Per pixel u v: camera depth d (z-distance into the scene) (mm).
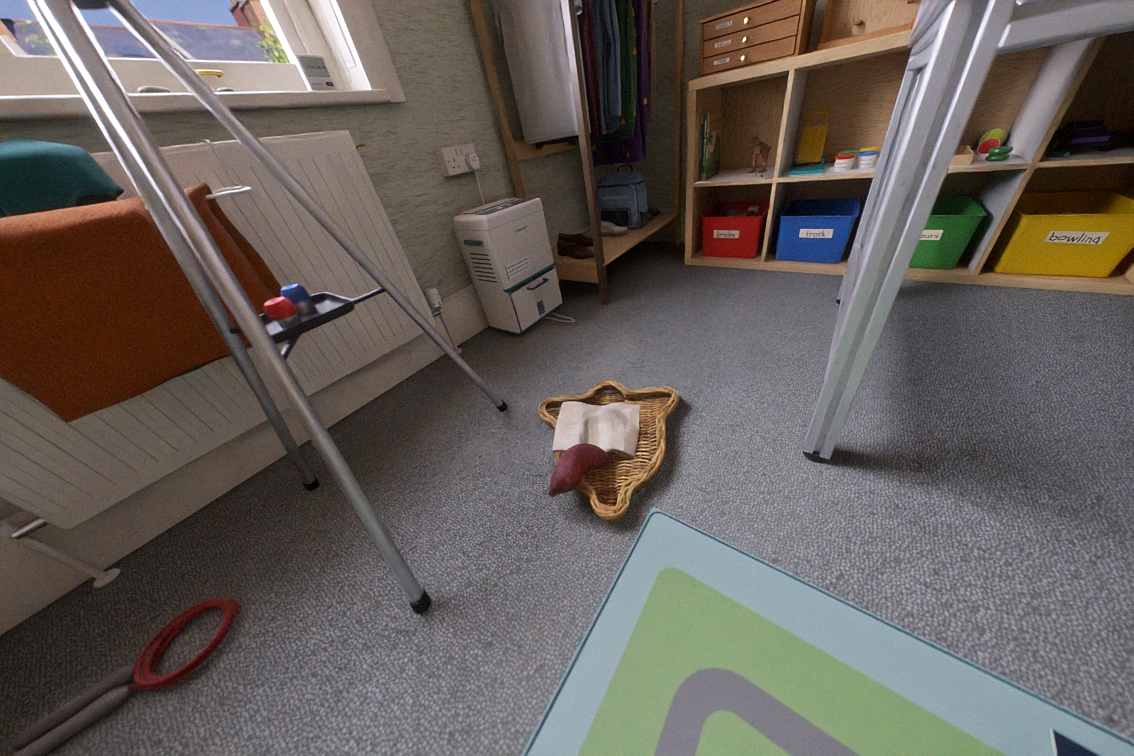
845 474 698
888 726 416
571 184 1802
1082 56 895
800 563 578
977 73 355
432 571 657
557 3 1063
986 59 348
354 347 1032
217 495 898
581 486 718
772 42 1223
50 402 569
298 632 603
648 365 1108
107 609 689
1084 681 426
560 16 1079
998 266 1193
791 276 1498
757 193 1749
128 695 554
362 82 991
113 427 696
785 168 1488
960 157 1106
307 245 886
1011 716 409
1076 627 466
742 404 903
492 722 472
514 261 1254
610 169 2062
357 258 619
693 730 436
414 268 1215
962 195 1345
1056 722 400
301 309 587
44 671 610
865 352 559
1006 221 1103
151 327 632
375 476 881
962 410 786
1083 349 888
